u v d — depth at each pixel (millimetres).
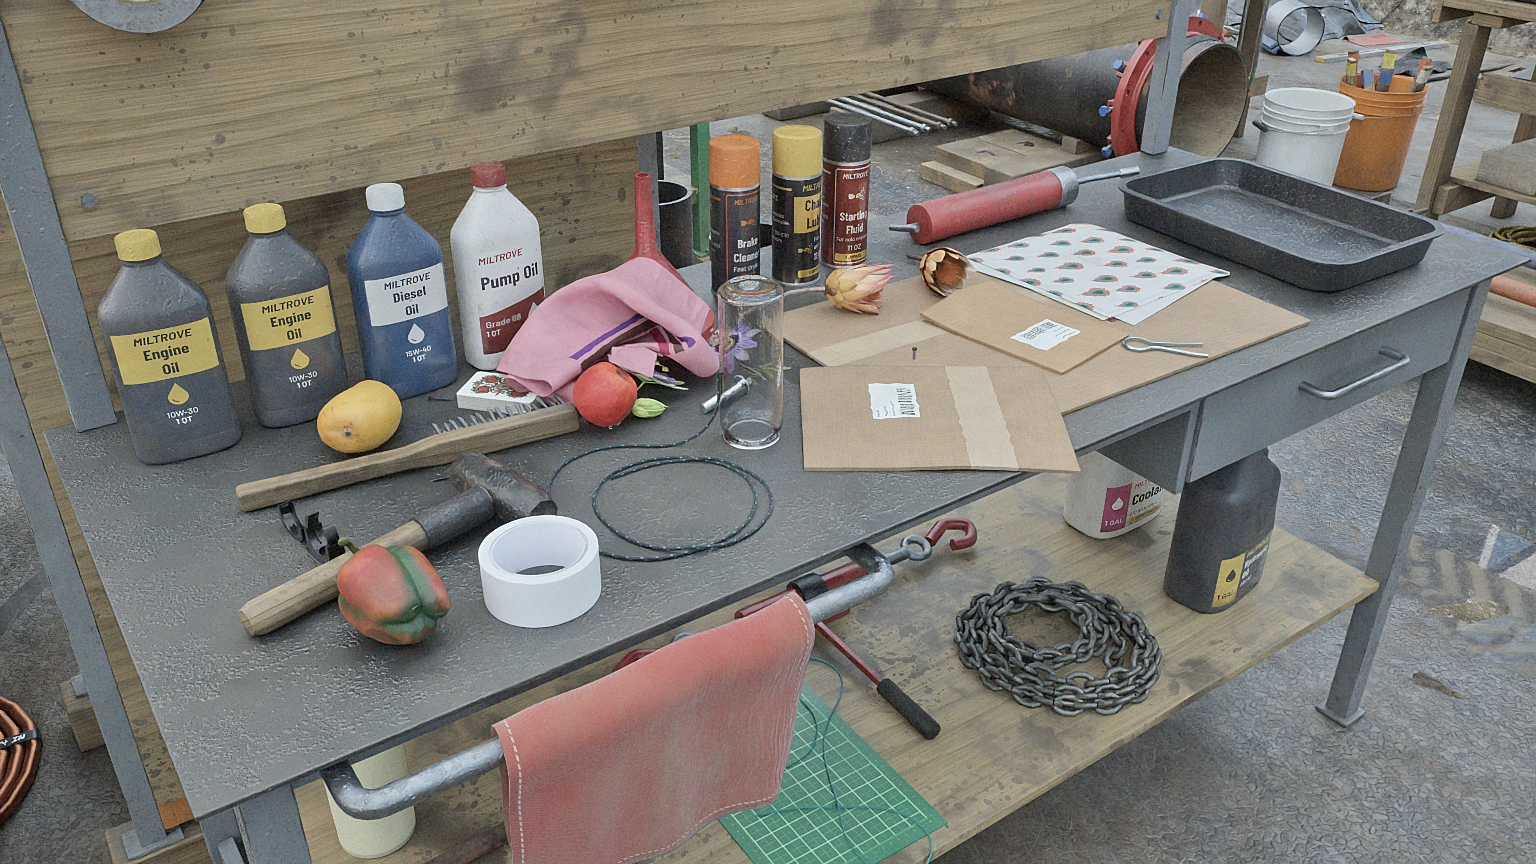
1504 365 3151
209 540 1145
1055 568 2064
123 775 1735
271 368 1289
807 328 1538
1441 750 2120
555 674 1055
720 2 1560
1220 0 4460
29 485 1504
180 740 923
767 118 5412
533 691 1796
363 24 1320
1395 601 2477
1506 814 1997
